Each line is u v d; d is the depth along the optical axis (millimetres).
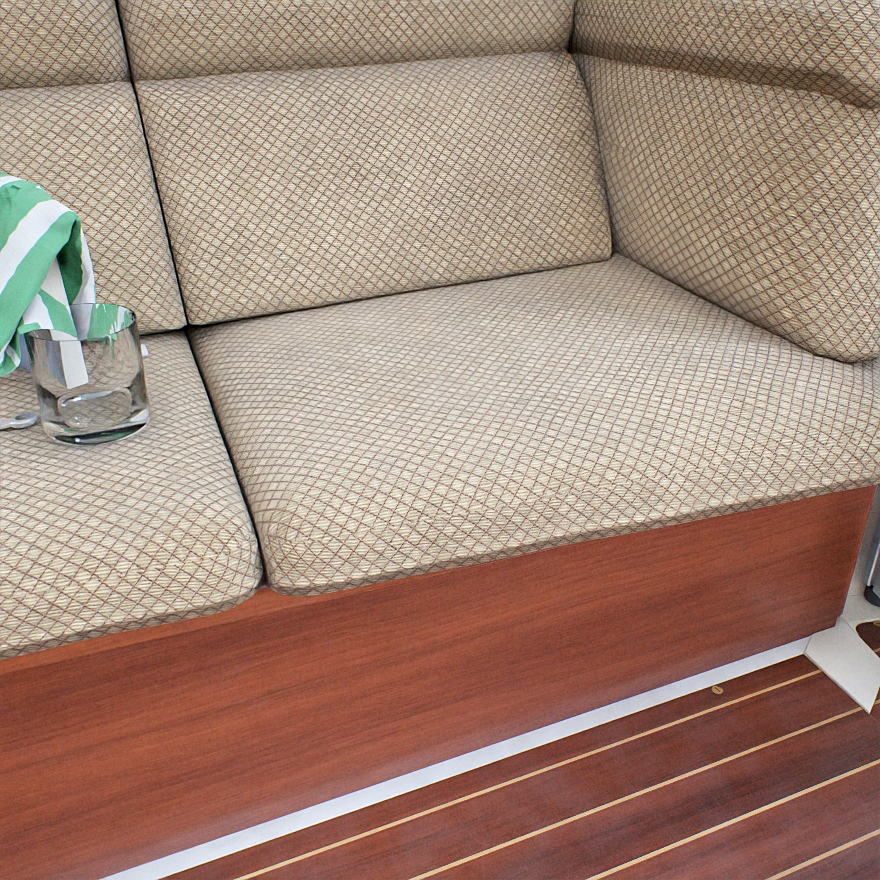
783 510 942
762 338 848
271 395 778
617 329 888
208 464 693
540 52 1131
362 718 847
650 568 904
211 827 838
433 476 666
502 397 756
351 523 637
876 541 1089
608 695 976
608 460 690
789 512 947
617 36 1037
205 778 805
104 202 912
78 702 714
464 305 951
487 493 662
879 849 820
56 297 741
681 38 927
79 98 943
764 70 835
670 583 927
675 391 756
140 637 661
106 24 933
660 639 965
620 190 1057
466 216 1017
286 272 942
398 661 829
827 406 746
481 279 1018
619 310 934
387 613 796
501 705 915
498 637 866
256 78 1009
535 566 840
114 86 963
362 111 1019
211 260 929
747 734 944
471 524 655
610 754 925
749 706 978
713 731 949
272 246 943
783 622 1039
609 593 898
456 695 882
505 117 1067
